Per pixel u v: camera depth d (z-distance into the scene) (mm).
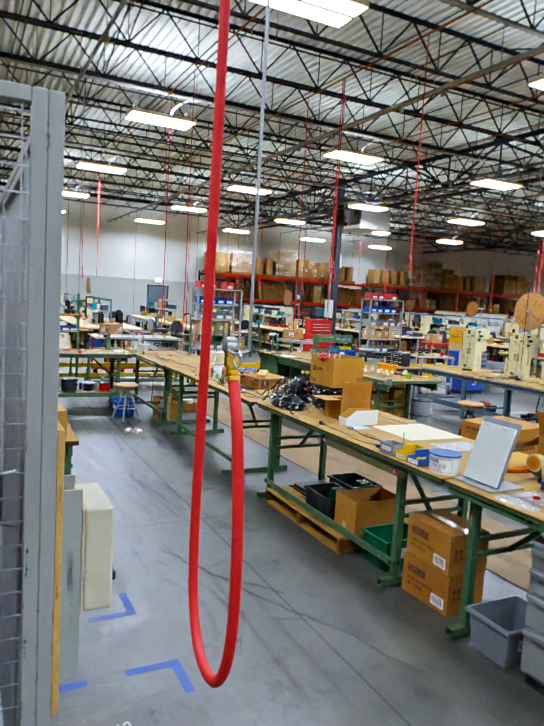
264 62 841
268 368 10834
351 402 4934
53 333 1197
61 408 3948
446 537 3609
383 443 3916
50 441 1219
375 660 3143
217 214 1008
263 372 6554
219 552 4350
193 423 8632
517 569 4351
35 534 1227
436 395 12849
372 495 4882
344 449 4303
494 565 4396
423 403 8037
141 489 5628
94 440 7335
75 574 1281
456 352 13405
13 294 2070
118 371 9268
